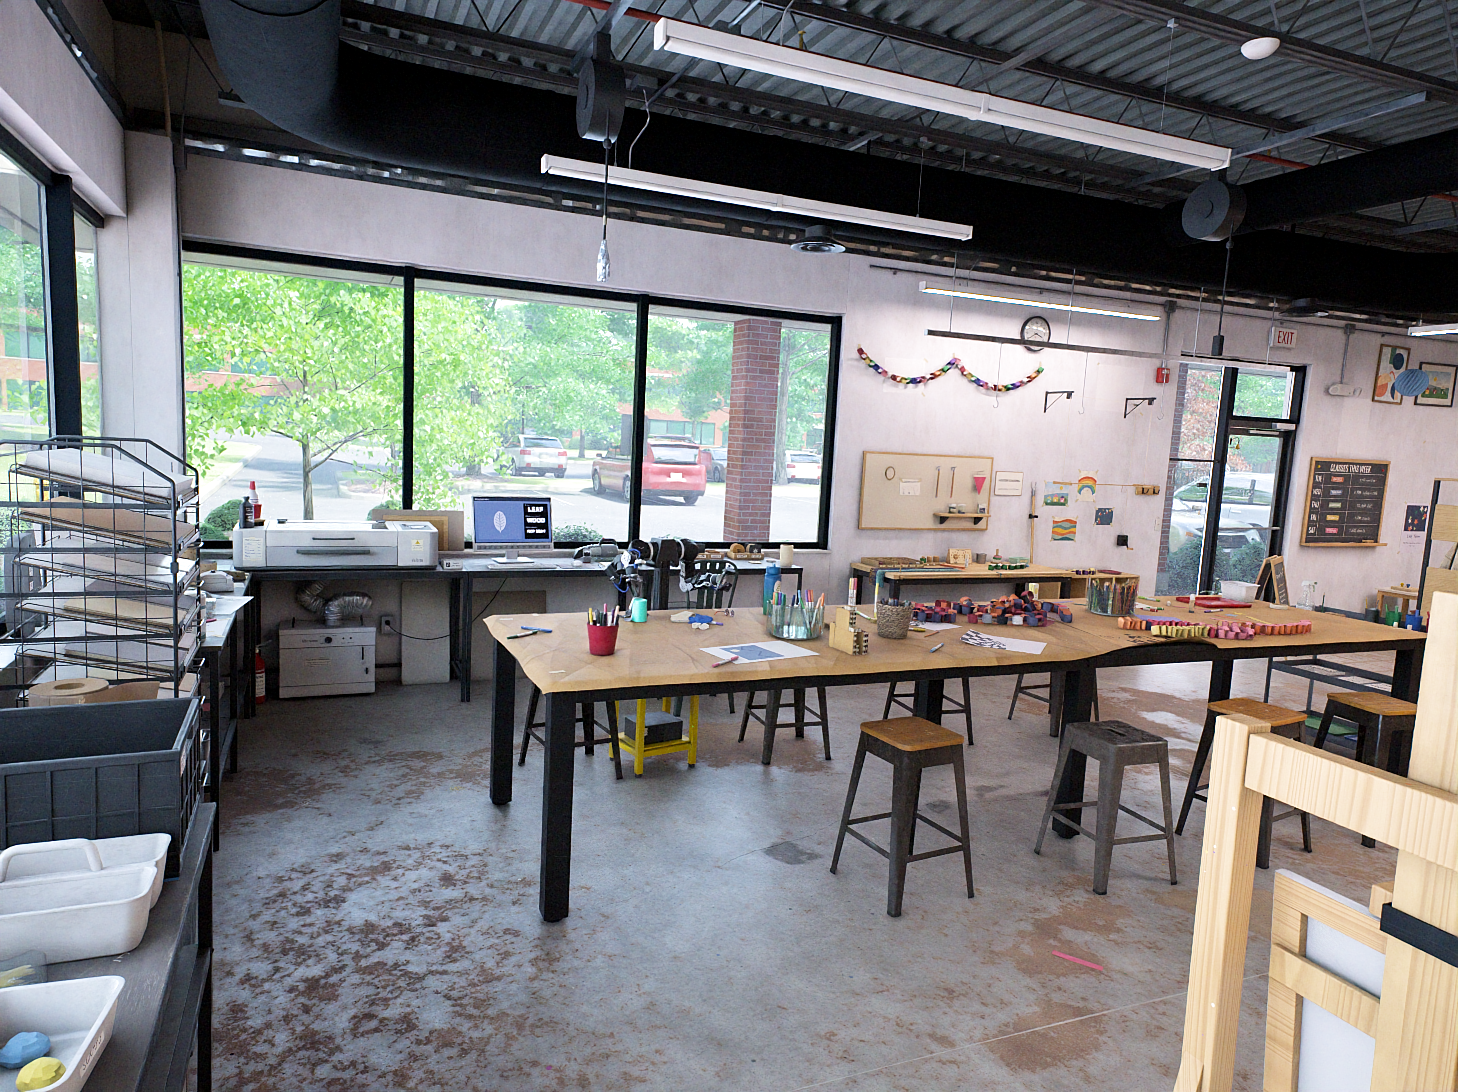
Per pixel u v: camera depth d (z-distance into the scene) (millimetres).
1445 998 1042
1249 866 1234
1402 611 10592
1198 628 4792
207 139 5701
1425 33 4842
